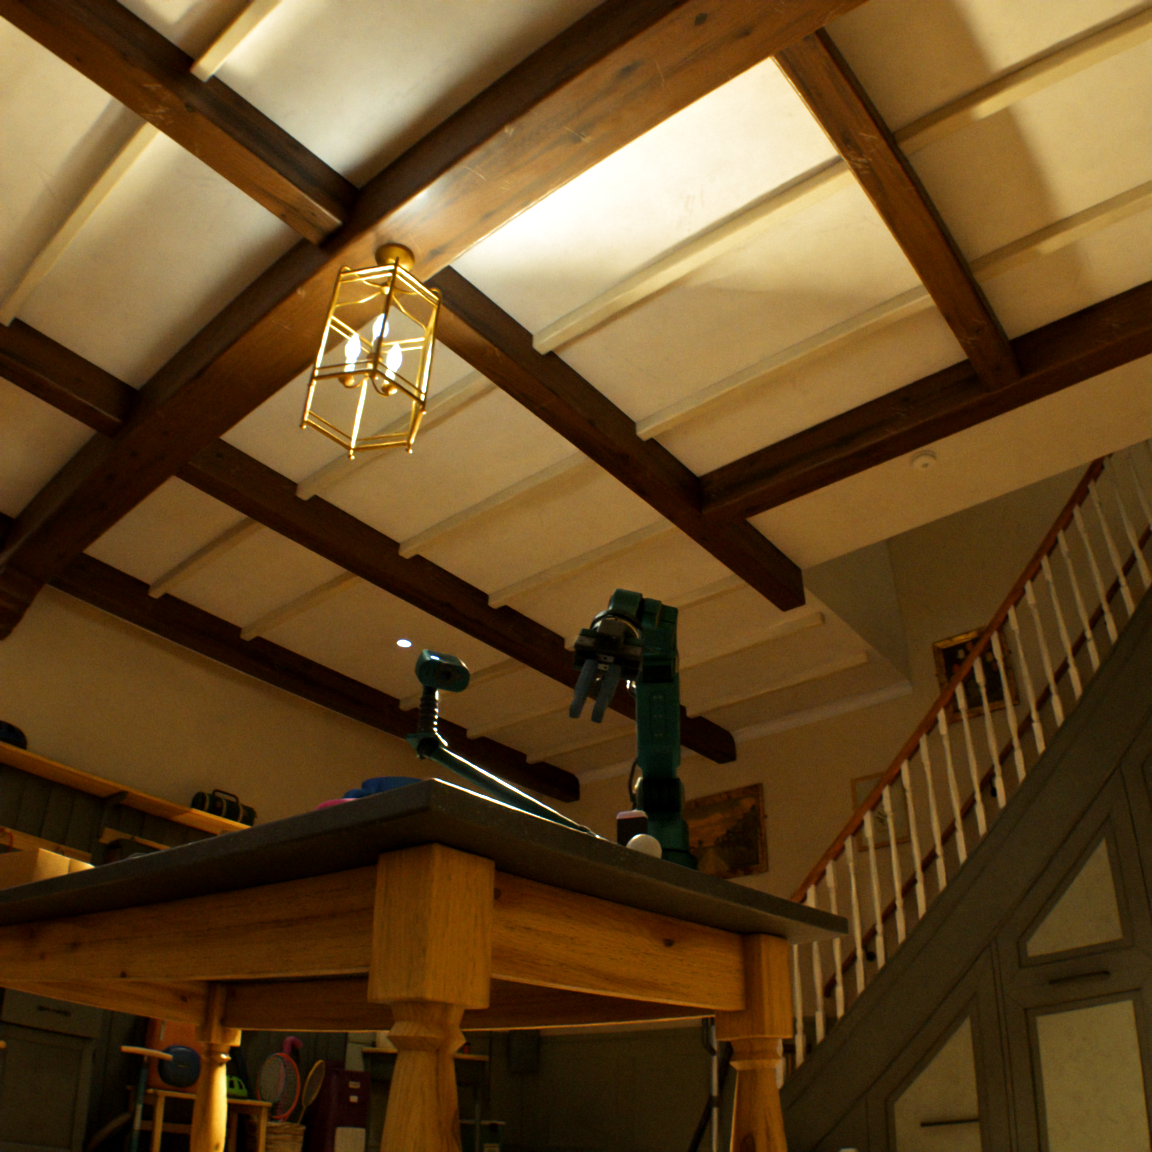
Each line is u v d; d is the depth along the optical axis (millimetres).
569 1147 5442
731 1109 3829
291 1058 4355
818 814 5415
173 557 4231
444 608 4269
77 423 3384
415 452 3584
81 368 3057
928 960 3599
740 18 1825
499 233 2688
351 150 2418
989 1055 3263
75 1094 3238
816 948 3961
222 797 4789
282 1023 1904
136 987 1933
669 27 1851
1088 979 3151
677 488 3531
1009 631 5097
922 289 2807
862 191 2525
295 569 4322
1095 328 2799
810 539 4086
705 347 3096
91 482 3261
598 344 3091
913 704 5313
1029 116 2257
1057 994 3202
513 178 2209
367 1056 4862
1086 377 2886
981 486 3728
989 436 3452
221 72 2174
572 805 6672
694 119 2344
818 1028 3780
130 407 3191
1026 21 2012
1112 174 2388
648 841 1073
